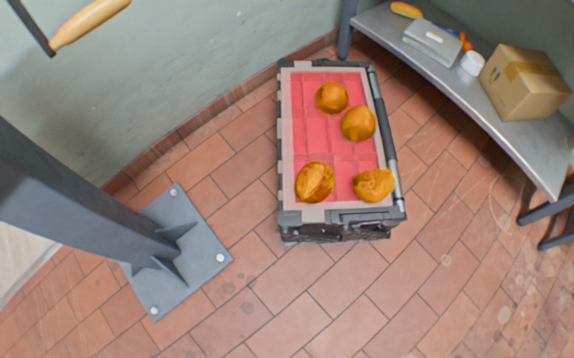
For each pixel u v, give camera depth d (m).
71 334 0.701
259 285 0.797
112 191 0.895
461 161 0.952
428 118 1.029
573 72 0.655
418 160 0.954
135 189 0.923
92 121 0.656
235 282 0.800
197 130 1.015
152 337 0.723
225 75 0.926
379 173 0.581
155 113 0.822
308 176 0.619
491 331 0.699
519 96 0.636
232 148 0.981
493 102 0.762
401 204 0.641
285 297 0.782
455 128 1.011
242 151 0.976
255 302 0.776
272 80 1.106
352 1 0.859
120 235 0.517
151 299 0.762
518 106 0.653
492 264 0.792
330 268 0.814
